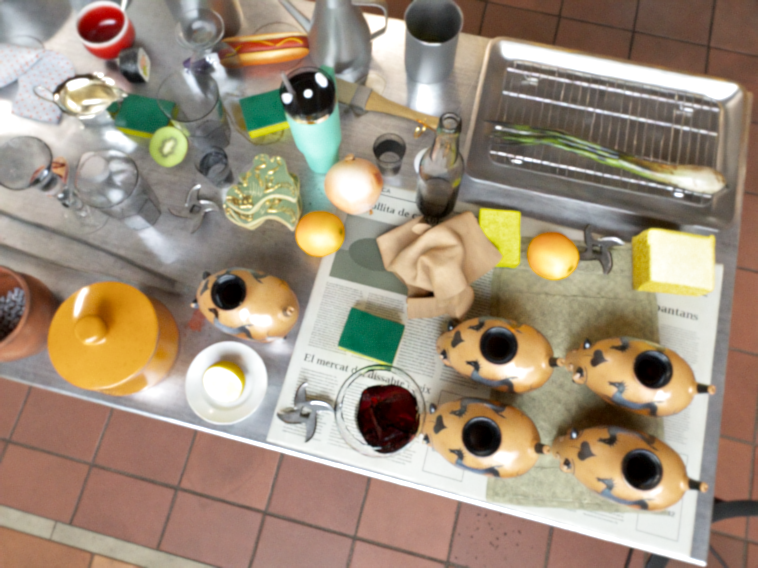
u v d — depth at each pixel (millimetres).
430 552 1554
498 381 728
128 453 1631
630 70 910
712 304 827
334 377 805
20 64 918
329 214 813
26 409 1666
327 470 1612
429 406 749
